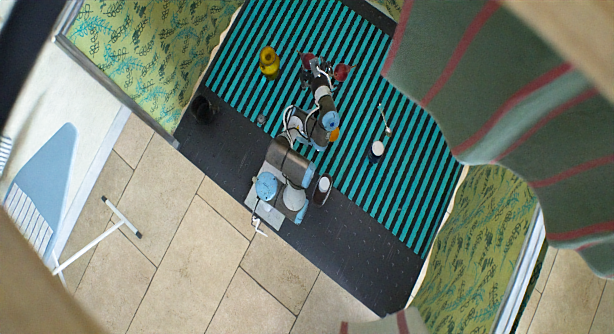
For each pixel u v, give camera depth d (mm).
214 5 1673
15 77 94
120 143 2592
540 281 2319
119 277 2453
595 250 336
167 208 2508
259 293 2400
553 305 2289
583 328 2251
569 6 71
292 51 1840
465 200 1553
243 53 1850
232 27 1875
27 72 97
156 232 2487
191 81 1790
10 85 93
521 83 229
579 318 2263
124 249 2479
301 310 2374
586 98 219
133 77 1339
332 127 1434
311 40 1844
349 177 1737
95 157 2461
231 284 2416
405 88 370
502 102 256
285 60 1835
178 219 2493
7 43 90
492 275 990
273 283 2406
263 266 2424
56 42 899
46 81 1795
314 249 1698
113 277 2454
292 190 1409
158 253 2466
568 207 311
